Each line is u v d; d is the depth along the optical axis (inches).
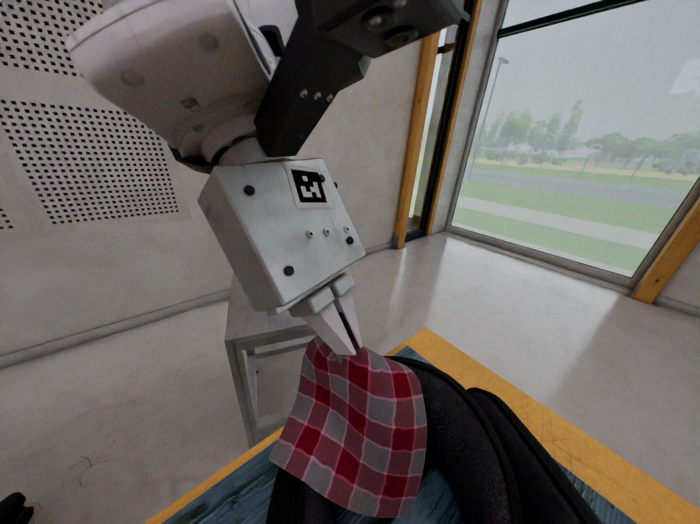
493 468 7.47
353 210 87.37
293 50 4.11
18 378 43.52
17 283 42.44
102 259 48.47
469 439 8.17
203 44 3.58
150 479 31.79
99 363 47.24
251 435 33.66
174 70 3.69
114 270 50.33
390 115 81.75
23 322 44.71
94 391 42.11
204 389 43.54
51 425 36.93
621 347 59.30
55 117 38.40
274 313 5.81
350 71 4.62
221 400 41.88
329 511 7.17
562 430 11.87
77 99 39.11
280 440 8.44
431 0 3.02
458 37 94.54
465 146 119.42
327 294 6.45
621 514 9.09
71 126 39.75
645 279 77.47
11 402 39.68
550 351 56.77
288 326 27.62
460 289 80.27
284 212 5.88
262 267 5.21
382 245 105.81
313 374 8.67
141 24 3.21
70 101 38.75
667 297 77.11
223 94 4.55
